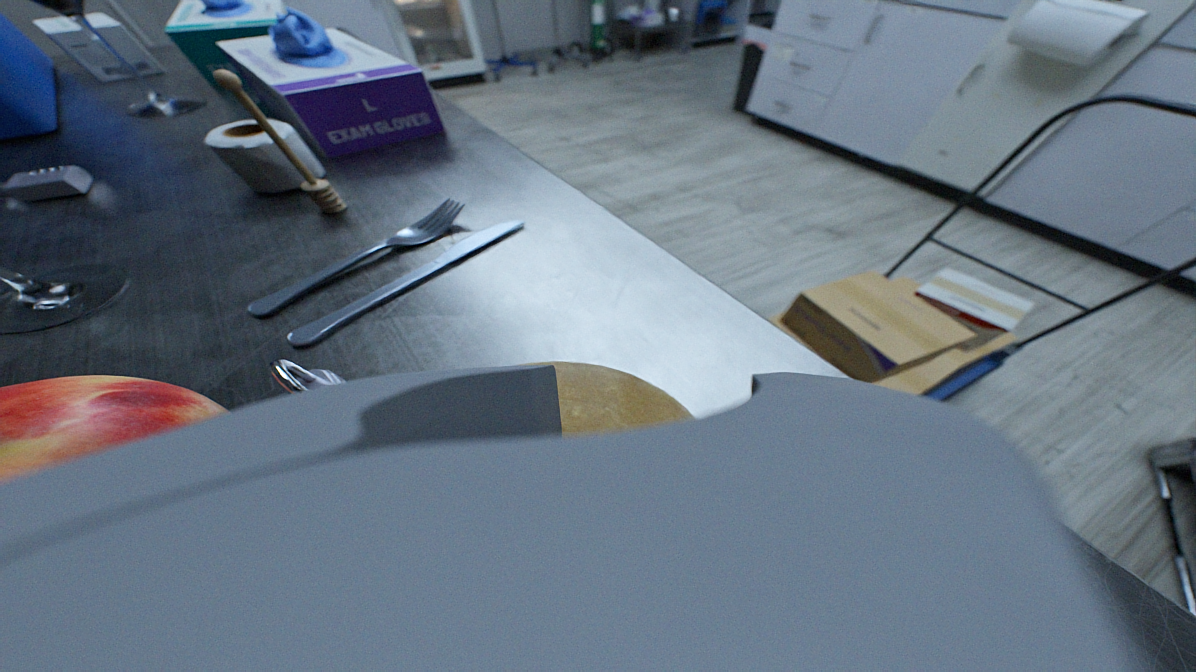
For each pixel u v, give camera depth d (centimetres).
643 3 335.4
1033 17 126.8
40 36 210.7
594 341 23.2
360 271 27.2
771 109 231.7
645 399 17.7
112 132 41.5
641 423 16.8
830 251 165.5
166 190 34.0
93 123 43.0
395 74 35.6
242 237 29.6
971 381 106.2
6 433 11.2
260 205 32.5
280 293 24.9
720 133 241.3
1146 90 128.0
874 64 180.6
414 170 36.5
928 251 165.8
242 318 24.2
